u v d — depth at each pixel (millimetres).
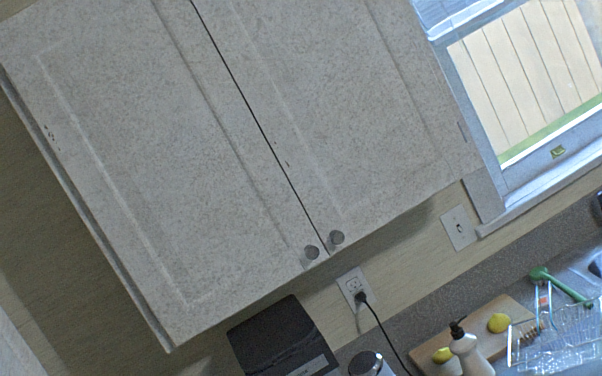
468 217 2356
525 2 2347
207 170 1836
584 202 2415
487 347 2172
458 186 2334
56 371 2185
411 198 1957
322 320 2325
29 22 1686
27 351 1461
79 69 1730
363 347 2348
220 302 1905
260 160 1857
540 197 2367
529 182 2446
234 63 1800
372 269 2327
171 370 2257
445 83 1937
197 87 1801
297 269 1930
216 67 1793
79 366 2196
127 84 1759
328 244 1934
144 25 1743
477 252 2391
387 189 1943
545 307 2239
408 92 1909
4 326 1412
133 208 1823
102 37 1729
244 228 1882
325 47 1838
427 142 1945
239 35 1790
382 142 1913
